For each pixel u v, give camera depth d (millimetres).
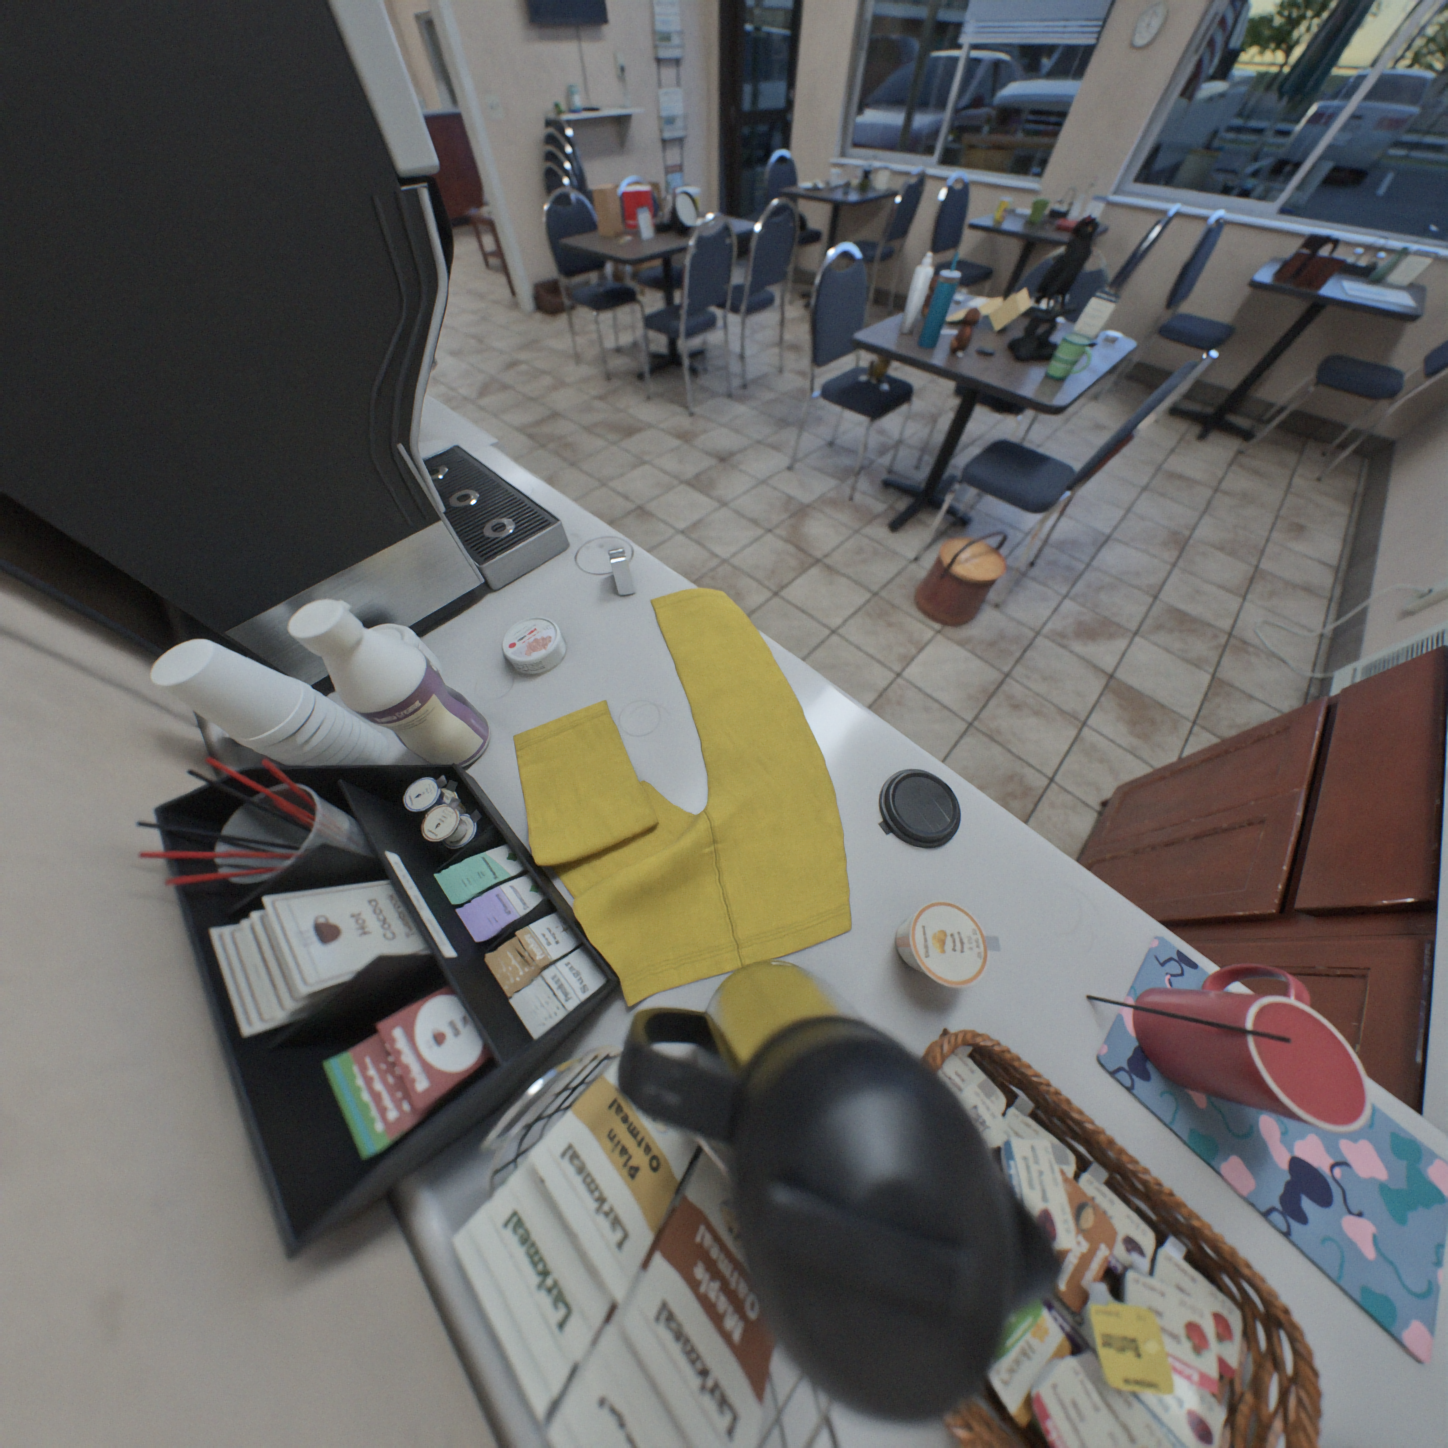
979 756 1498
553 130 3079
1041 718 1575
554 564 687
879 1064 138
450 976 287
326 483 423
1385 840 555
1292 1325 244
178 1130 191
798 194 3240
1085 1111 337
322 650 328
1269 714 1576
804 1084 136
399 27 5679
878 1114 124
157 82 241
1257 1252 293
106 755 305
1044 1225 128
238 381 339
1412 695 663
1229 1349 258
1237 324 2614
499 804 481
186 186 269
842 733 524
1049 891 427
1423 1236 291
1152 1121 333
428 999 290
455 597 607
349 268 344
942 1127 124
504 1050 274
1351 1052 274
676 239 2441
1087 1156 323
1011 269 3192
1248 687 1641
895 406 1967
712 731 524
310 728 413
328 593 485
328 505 436
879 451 2544
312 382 371
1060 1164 288
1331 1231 294
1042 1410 231
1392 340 2268
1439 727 594
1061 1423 229
